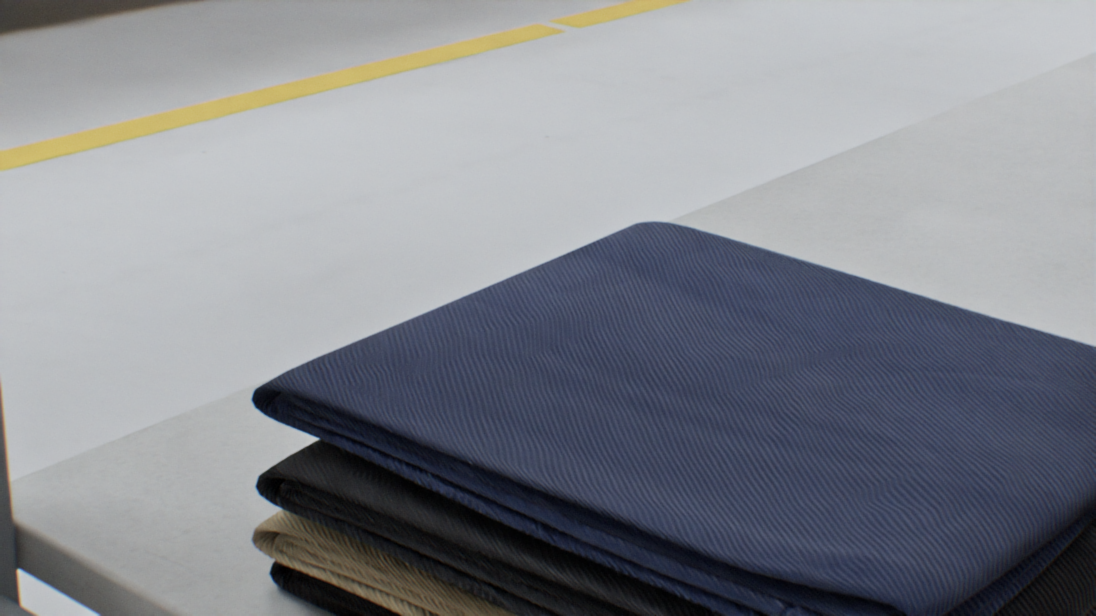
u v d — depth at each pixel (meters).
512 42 2.015
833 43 2.063
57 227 1.393
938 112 1.795
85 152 1.578
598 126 1.708
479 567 0.450
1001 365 0.525
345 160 1.581
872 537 0.417
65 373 1.138
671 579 0.421
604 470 0.455
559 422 0.482
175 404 1.100
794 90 1.858
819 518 0.432
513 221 1.442
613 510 0.429
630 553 0.424
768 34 2.095
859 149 0.959
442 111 1.740
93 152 1.579
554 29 2.082
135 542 0.542
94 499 0.567
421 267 1.337
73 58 1.886
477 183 1.531
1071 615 0.425
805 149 1.658
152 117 1.686
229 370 1.151
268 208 1.452
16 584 0.553
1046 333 0.546
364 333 1.215
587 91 1.827
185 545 0.542
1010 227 0.846
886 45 2.062
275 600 0.514
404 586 0.472
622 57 1.967
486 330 0.532
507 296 0.558
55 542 0.541
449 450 0.457
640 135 1.684
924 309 0.562
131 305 1.248
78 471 0.584
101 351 1.172
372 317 1.242
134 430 1.065
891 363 0.527
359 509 0.471
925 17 2.210
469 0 2.217
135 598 0.519
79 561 0.534
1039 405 0.497
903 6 2.266
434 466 0.460
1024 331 0.547
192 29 2.025
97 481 0.578
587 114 1.746
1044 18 2.226
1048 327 0.729
